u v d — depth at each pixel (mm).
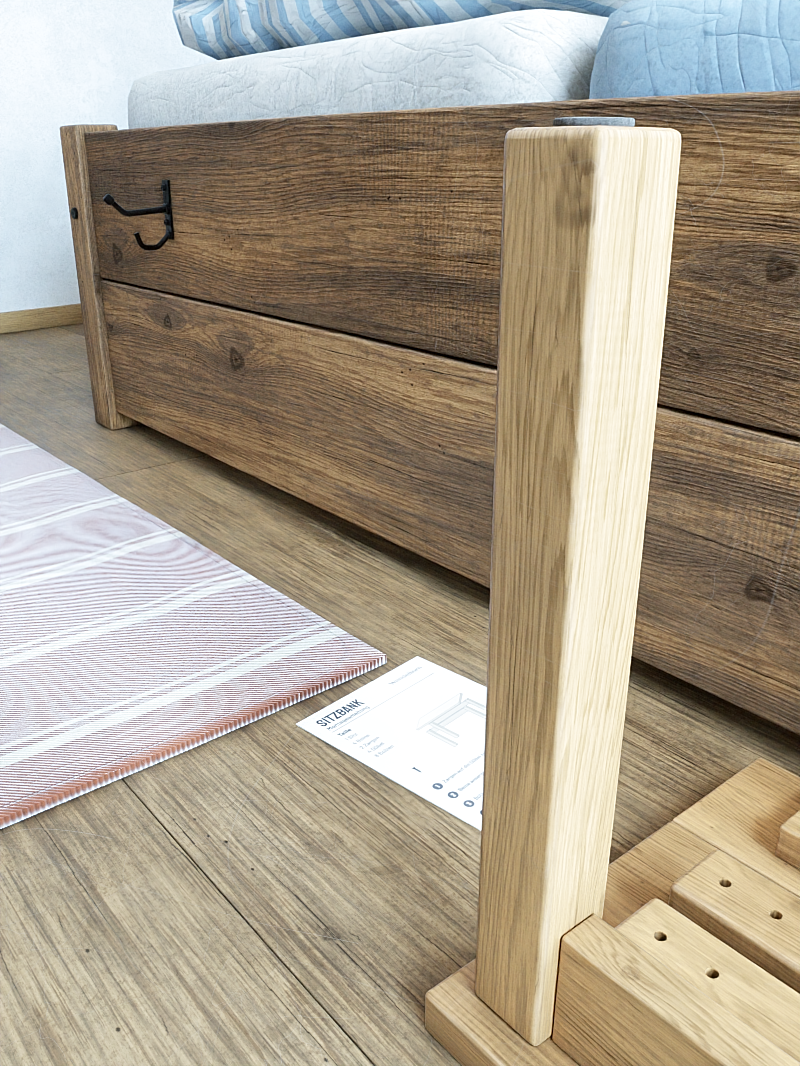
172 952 536
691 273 651
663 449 708
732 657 706
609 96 734
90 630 892
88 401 1747
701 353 661
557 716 370
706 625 717
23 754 700
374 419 988
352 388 1005
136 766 691
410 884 587
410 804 660
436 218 838
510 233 325
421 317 888
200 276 1207
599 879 430
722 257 629
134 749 705
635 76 706
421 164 835
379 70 928
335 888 584
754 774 642
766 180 591
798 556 641
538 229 315
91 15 2345
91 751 702
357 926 555
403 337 916
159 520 1147
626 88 716
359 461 1029
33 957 531
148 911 566
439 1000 472
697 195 632
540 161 307
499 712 398
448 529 937
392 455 979
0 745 713
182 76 1246
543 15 804
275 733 742
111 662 835
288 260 1039
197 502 1234
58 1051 474
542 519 349
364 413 999
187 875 595
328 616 929
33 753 700
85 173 1403
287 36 1138
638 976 399
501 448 357
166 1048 476
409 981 517
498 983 452
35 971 522
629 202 303
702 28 654
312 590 985
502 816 415
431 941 544
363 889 583
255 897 577
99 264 1453
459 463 898
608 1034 411
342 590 984
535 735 383
